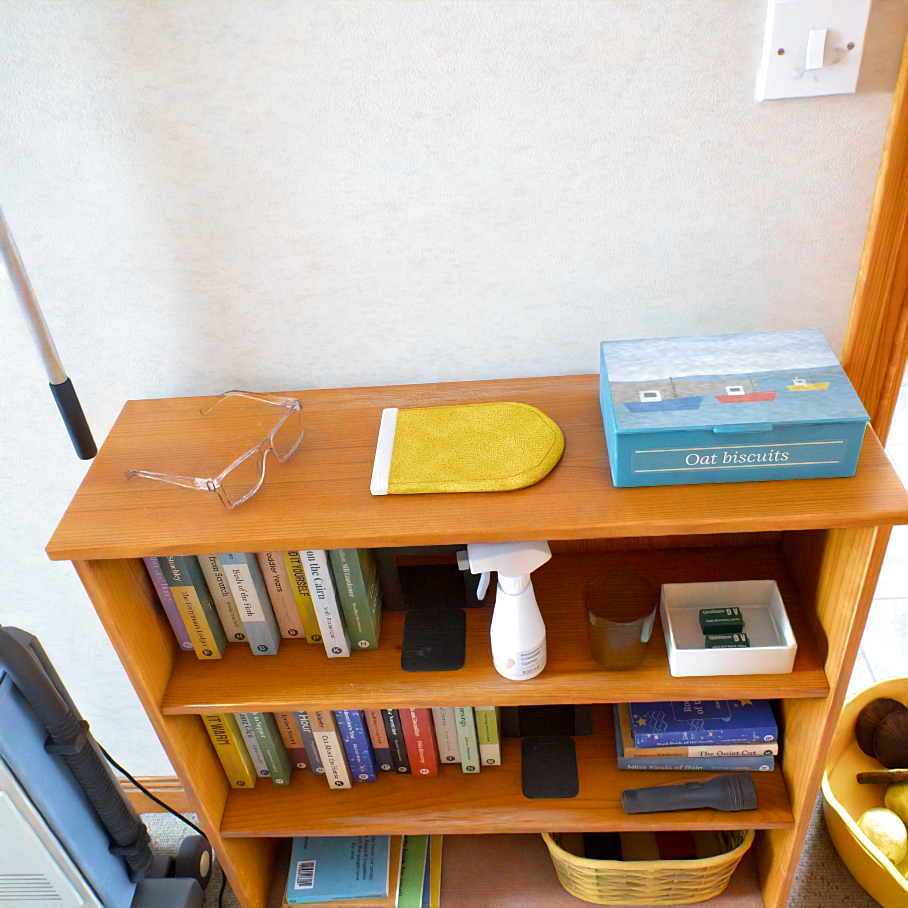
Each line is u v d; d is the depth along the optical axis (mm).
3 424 1113
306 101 860
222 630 1086
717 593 1056
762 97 836
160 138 887
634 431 804
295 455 936
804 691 977
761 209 911
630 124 863
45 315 1015
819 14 791
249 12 813
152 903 1414
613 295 976
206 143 888
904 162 857
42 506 1196
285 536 840
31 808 1096
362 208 925
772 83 827
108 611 926
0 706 1015
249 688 1043
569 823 1164
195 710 1035
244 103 863
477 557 918
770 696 984
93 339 1033
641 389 850
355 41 826
